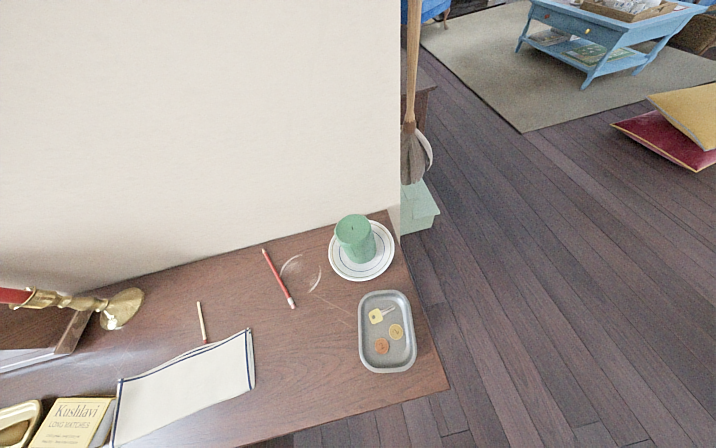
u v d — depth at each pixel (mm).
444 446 803
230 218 393
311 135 287
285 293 401
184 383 345
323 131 286
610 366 856
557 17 1839
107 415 328
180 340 389
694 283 965
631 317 932
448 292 1099
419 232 1313
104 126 222
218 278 448
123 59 183
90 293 476
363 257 380
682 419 754
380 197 448
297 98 243
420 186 1248
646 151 1393
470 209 1349
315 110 259
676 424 749
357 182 390
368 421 873
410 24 317
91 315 445
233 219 398
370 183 402
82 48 172
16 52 166
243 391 329
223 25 180
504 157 1545
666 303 941
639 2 1438
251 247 480
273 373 339
